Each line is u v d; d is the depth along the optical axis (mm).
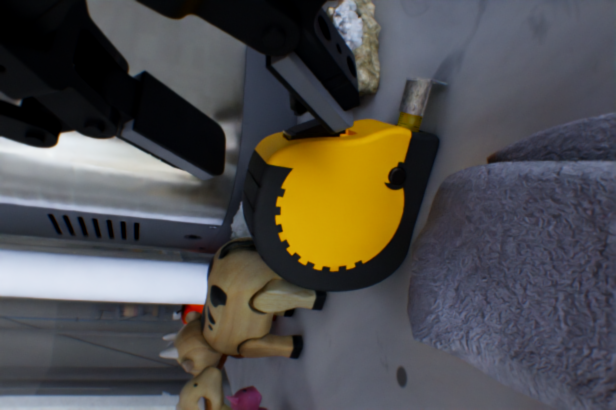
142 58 336
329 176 167
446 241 108
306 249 174
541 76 133
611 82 111
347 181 170
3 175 305
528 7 142
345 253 180
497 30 155
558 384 71
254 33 94
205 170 147
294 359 311
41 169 308
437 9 193
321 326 271
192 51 355
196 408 235
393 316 194
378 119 233
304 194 167
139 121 126
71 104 112
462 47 173
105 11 340
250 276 250
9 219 365
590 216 71
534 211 81
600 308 66
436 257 109
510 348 80
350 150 167
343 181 170
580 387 67
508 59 148
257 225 164
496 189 91
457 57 175
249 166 185
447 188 110
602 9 116
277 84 379
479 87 160
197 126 149
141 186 332
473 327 89
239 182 349
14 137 124
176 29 357
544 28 134
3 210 345
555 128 99
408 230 185
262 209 163
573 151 93
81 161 312
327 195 170
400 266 194
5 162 299
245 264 251
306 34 101
